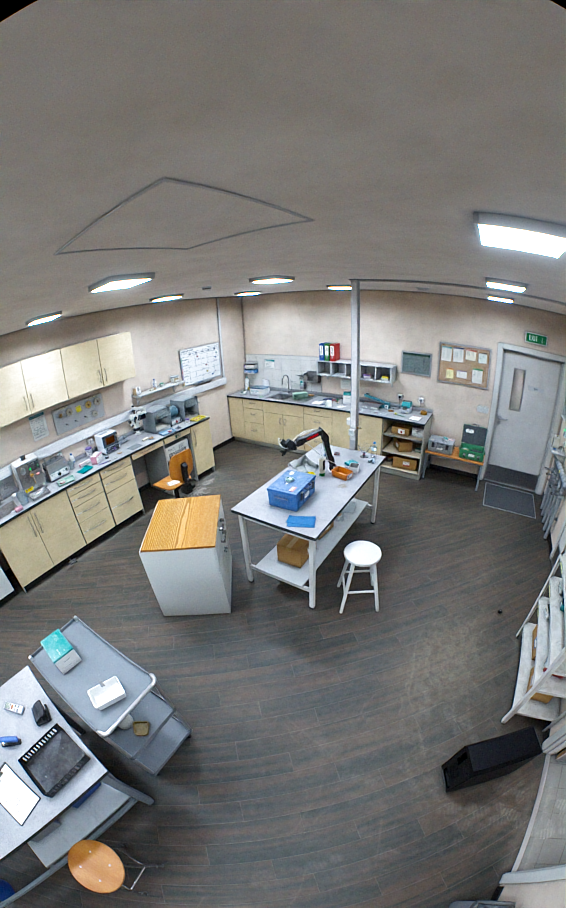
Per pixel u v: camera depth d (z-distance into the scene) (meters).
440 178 0.453
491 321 3.801
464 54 0.093
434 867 0.896
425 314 4.269
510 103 0.149
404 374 4.853
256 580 3.279
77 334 3.380
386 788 1.474
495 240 0.741
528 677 1.822
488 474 4.829
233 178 0.505
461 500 4.375
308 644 2.593
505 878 0.630
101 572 3.330
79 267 1.011
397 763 1.626
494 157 0.305
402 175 0.474
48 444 3.435
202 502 3.085
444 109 0.212
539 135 0.190
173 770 1.594
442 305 4.077
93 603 2.919
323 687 2.227
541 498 4.277
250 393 6.002
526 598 2.729
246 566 3.167
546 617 1.912
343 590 2.872
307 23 0.087
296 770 1.648
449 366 4.416
